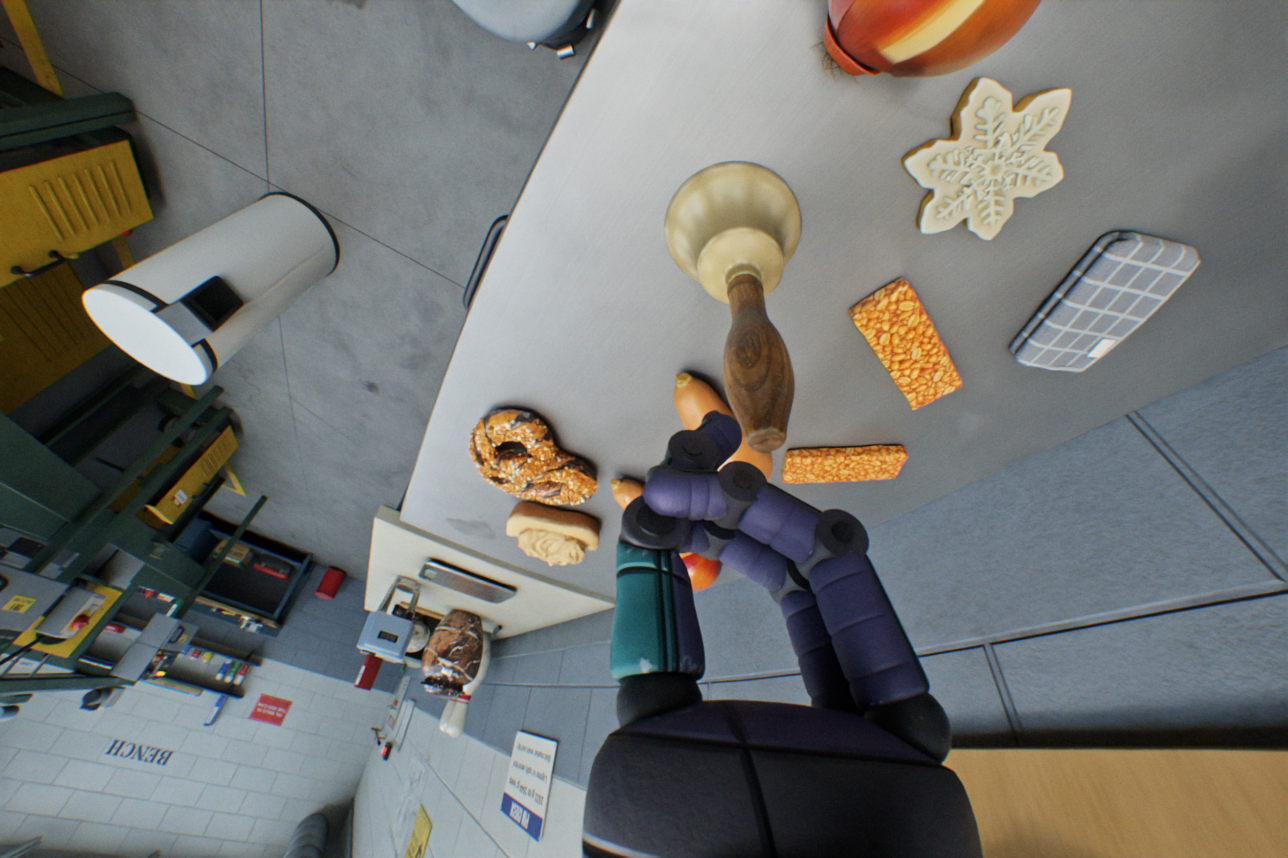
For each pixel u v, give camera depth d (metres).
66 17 0.721
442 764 1.489
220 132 0.929
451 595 1.062
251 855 2.927
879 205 0.206
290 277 1.028
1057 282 0.219
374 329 1.465
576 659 0.964
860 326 0.252
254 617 3.574
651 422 0.369
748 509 0.078
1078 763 0.222
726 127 0.189
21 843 2.239
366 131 0.926
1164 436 0.267
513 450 0.399
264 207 0.992
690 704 0.055
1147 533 0.254
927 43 0.107
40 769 2.474
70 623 1.295
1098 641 0.252
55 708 2.688
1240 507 0.216
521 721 1.054
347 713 3.984
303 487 2.758
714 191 0.202
